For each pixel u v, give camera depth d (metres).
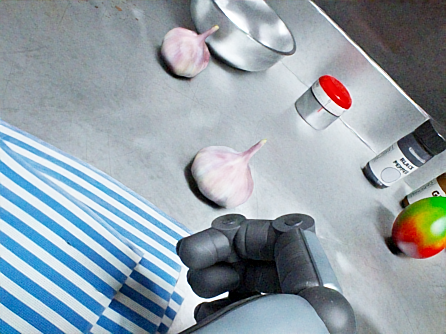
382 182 0.543
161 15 0.471
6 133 0.241
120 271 0.232
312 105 0.529
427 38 0.549
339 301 0.100
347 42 0.575
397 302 0.409
